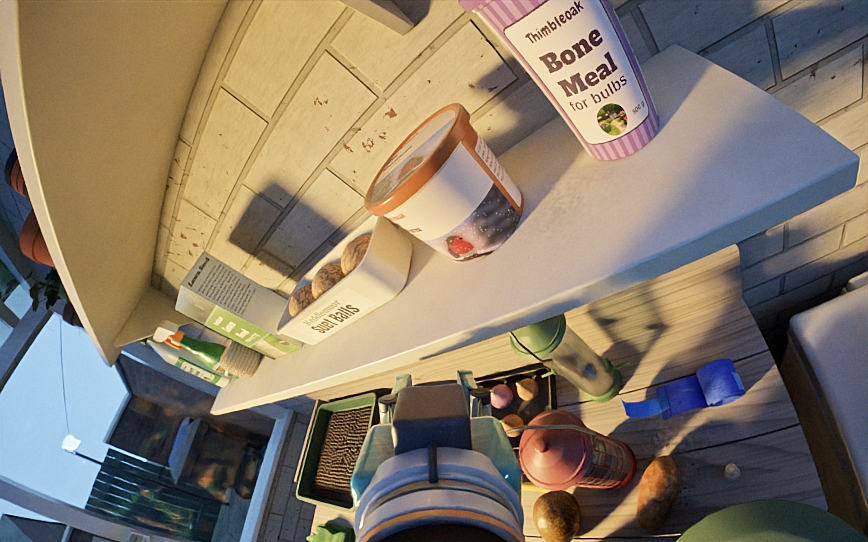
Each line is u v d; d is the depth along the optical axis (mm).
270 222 427
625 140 175
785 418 280
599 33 132
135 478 2759
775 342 564
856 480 200
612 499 386
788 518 146
